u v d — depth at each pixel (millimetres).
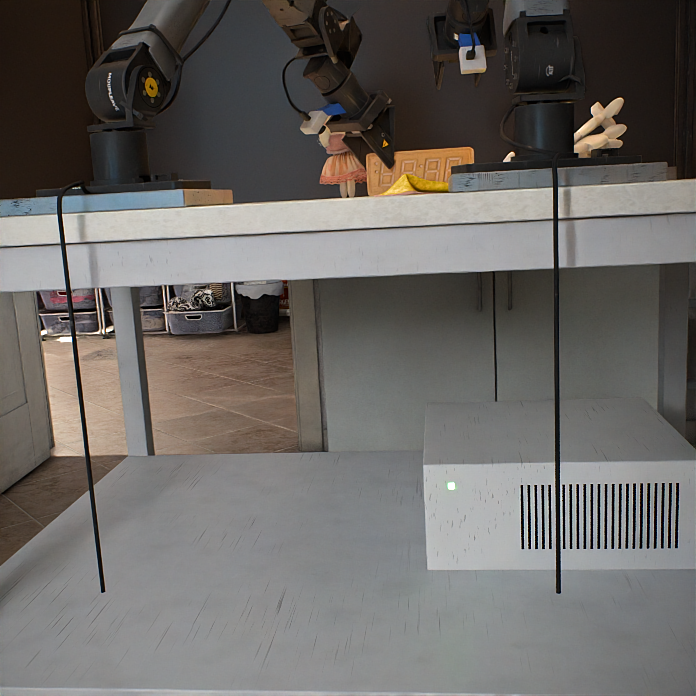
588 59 1699
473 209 778
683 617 1074
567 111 838
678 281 1707
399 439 2183
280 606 1161
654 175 767
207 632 1101
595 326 2078
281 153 1799
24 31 1508
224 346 4675
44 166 1568
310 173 1801
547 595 1151
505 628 1070
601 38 1689
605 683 941
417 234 798
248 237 816
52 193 911
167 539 1415
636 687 931
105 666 1032
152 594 1217
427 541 1237
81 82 1747
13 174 1452
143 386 1890
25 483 2484
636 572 1204
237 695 966
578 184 776
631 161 846
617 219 776
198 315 4905
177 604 1183
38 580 1284
